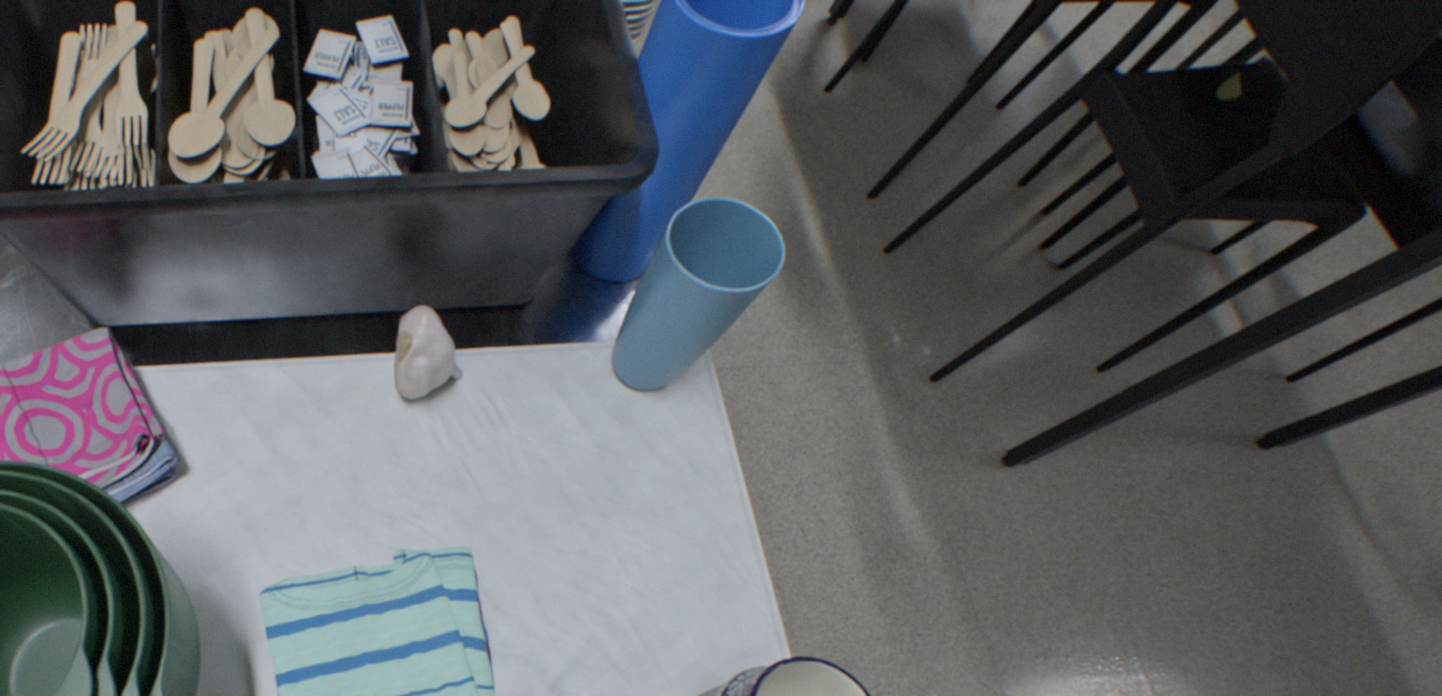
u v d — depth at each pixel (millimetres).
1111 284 1648
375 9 484
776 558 1429
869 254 1668
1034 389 1558
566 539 456
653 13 1911
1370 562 1440
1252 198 1136
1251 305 1634
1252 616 1401
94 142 420
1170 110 1196
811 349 1584
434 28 497
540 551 453
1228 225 1706
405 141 446
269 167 426
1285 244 1690
